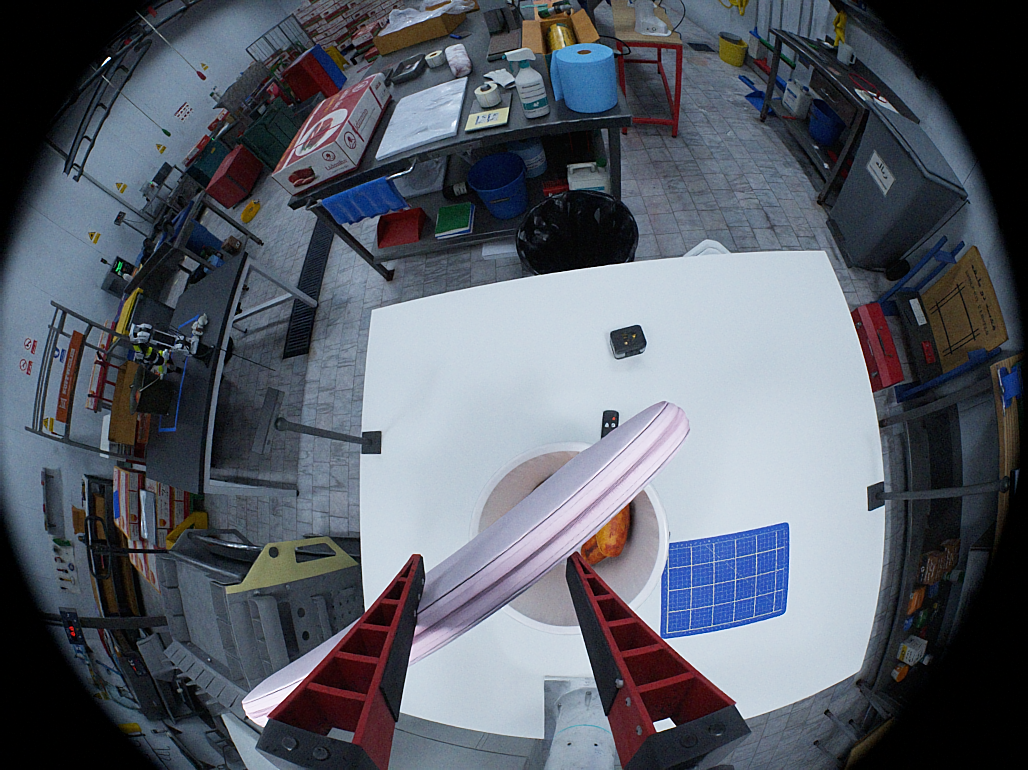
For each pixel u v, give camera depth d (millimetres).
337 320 2089
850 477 496
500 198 1473
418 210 1781
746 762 662
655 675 81
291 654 805
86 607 1304
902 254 941
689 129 1778
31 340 1275
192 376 1393
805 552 492
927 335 822
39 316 1408
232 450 2114
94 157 1727
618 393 712
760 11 1127
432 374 849
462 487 750
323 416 1910
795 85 1167
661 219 1652
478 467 752
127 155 2455
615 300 770
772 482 563
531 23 974
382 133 1203
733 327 673
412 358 880
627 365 722
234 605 596
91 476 2263
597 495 133
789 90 1226
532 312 820
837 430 536
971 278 422
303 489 1817
